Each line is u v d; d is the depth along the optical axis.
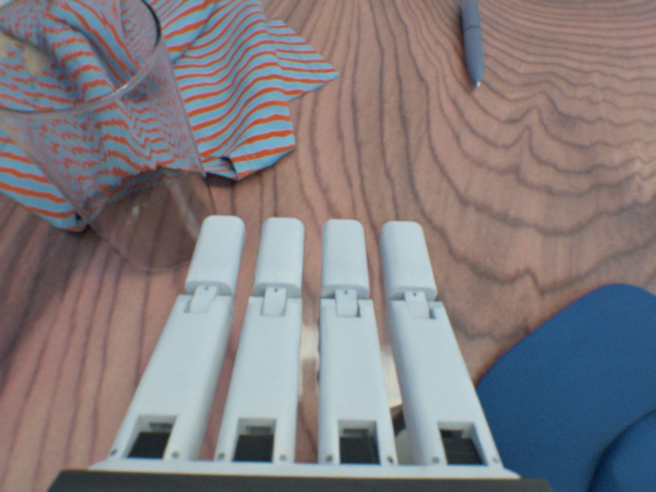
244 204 0.283
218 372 0.101
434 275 0.269
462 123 0.328
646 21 0.408
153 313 0.246
